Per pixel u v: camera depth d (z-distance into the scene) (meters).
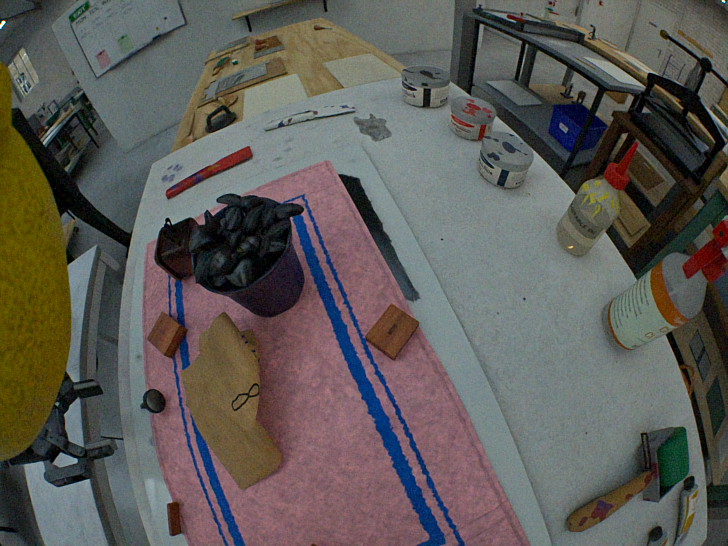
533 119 1.562
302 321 0.285
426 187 0.383
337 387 0.249
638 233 1.046
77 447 0.130
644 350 0.227
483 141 0.358
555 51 0.956
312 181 0.391
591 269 0.295
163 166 0.503
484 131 0.418
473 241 0.332
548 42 1.033
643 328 0.187
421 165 0.408
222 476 0.203
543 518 0.161
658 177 1.358
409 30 2.612
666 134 0.679
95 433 0.228
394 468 0.205
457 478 0.193
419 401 0.235
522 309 0.281
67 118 2.061
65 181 0.974
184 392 0.249
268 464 0.199
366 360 0.260
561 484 0.176
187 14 1.628
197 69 2.187
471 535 0.160
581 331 0.257
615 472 0.163
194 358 0.270
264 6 1.850
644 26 2.145
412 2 2.288
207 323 0.291
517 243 0.325
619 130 0.868
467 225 0.345
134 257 0.374
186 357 0.271
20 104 2.770
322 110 0.510
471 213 0.354
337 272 0.312
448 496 0.185
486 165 0.366
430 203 0.368
